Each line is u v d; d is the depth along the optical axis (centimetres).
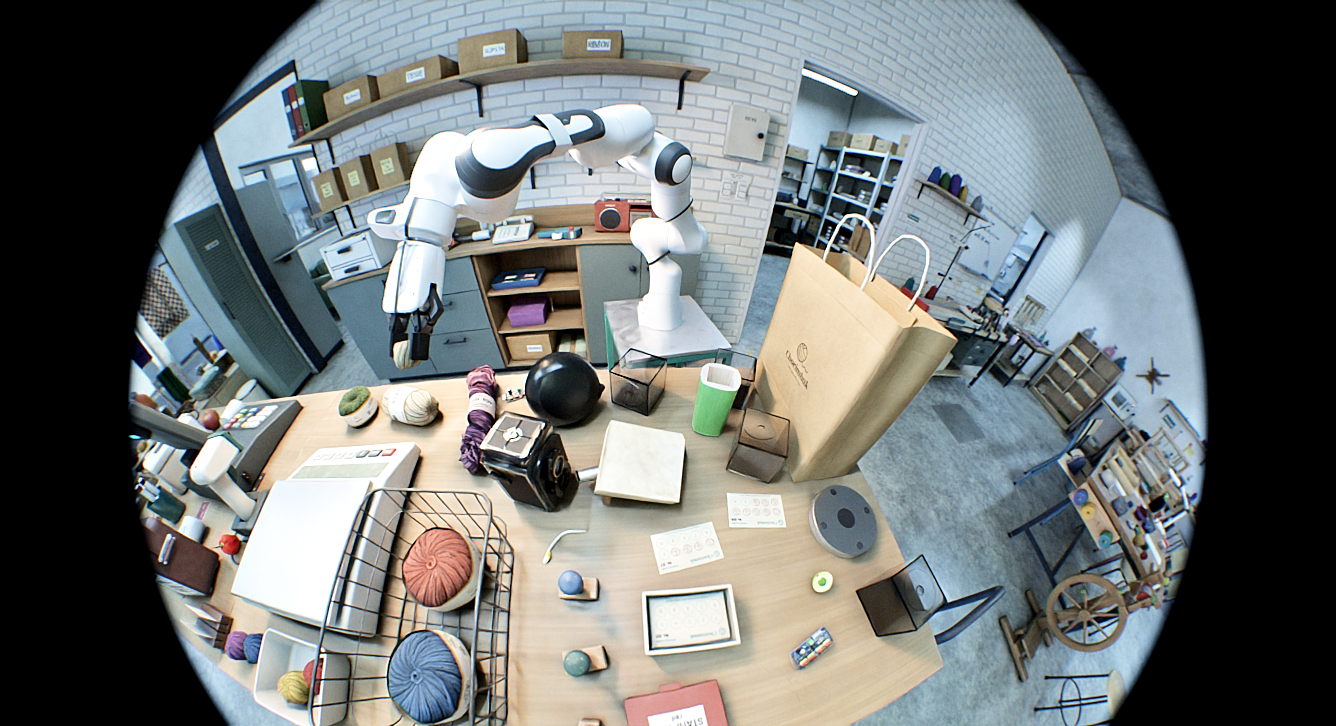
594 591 30.1
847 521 38.5
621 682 24.8
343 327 225.5
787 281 44.0
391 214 25.6
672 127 114.9
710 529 38.7
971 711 57.6
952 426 191.9
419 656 17.9
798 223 448.0
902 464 160.4
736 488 43.6
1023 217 136.7
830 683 24.5
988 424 200.7
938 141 108.1
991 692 60.5
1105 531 53.3
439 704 15.7
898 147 213.9
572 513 38.5
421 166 25.7
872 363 27.4
